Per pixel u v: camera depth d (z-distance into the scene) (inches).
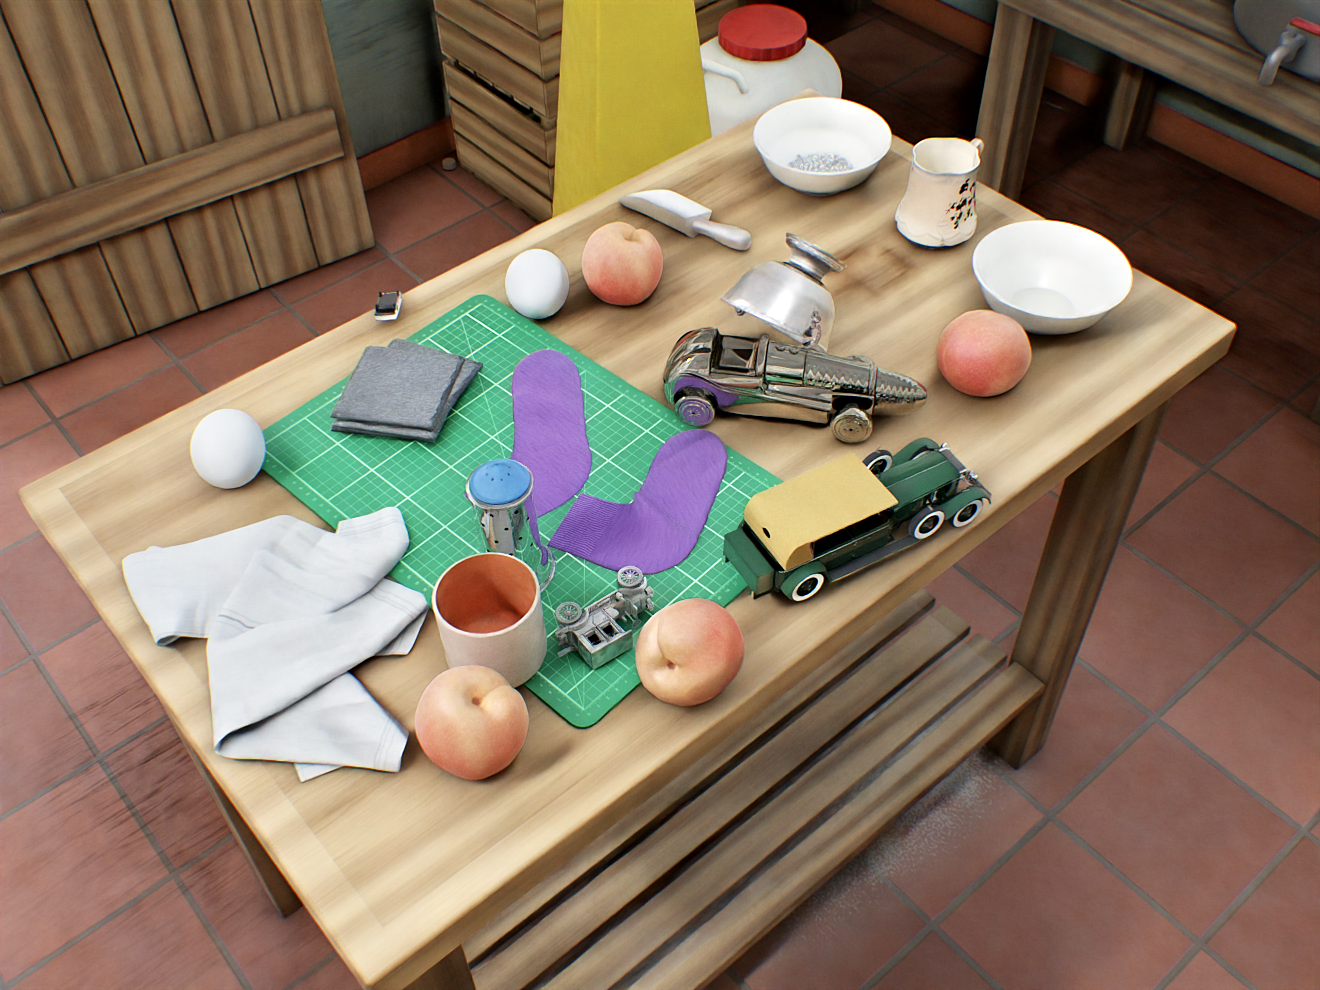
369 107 108.03
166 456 47.23
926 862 69.69
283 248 101.54
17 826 72.47
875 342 50.39
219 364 97.76
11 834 72.15
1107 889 68.43
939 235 53.10
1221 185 109.67
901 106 119.00
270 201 98.35
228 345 99.18
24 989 66.31
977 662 67.78
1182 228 105.89
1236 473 87.84
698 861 60.74
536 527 41.13
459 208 110.20
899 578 42.68
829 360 46.09
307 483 46.00
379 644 40.51
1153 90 110.64
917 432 47.09
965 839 70.52
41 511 45.58
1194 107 110.15
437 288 53.27
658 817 62.57
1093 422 47.20
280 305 102.21
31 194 88.18
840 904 68.21
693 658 37.43
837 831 61.58
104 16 83.53
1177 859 69.45
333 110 95.52
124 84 86.93
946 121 117.17
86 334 96.98
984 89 98.84
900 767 63.78
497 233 107.74
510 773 38.18
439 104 112.55
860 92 120.76
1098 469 56.07
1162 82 111.32
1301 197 106.26
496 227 108.29
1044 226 51.61
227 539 43.91
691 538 43.64
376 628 41.13
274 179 96.39
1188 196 108.76
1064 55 117.66
